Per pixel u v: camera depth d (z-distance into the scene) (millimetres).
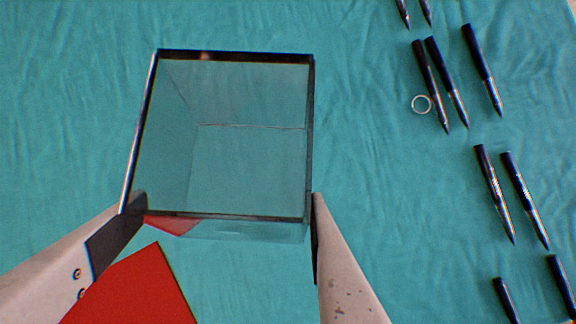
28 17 571
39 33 567
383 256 509
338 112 532
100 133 547
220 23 554
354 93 533
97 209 536
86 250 116
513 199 508
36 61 563
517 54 526
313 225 125
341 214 518
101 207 536
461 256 504
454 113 523
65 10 568
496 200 498
